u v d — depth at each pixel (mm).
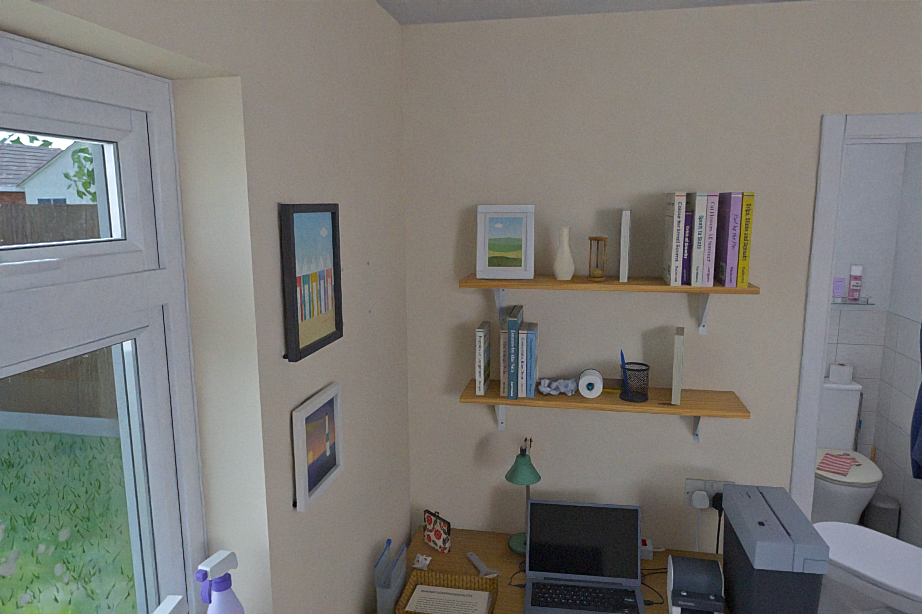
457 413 2081
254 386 1135
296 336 1206
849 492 3167
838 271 3621
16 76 783
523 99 1877
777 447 1901
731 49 1749
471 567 1903
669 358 1919
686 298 1881
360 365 1645
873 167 3500
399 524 2045
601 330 1945
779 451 1902
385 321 1841
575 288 1740
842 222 3576
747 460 1925
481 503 2117
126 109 994
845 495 3182
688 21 1758
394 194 1892
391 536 1961
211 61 963
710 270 1665
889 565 2316
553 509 1839
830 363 3705
